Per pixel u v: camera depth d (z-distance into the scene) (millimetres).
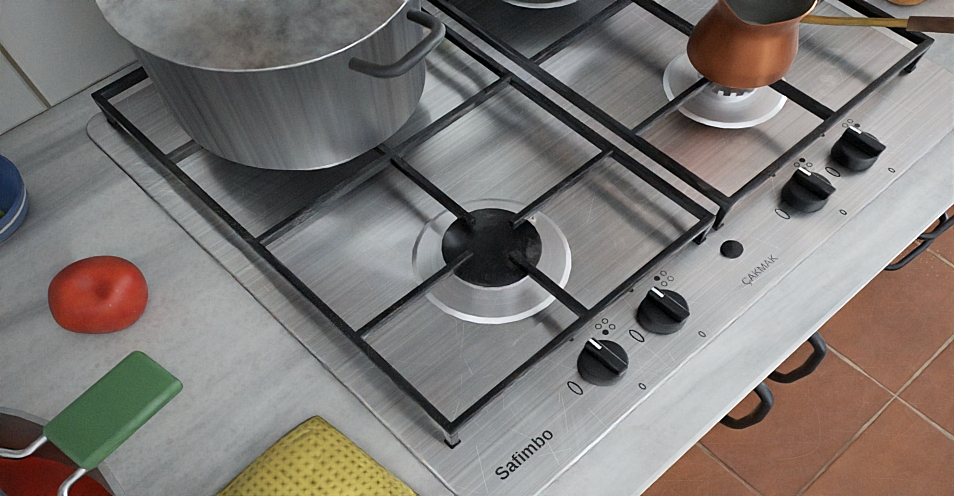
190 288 644
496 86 683
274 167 633
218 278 648
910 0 766
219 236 659
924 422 1492
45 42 681
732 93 706
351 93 573
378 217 667
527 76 742
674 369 601
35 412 595
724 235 658
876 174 687
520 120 717
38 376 608
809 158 695
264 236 611
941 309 1604
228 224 618
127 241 666
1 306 637
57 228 672
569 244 654
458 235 630
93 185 693
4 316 633
